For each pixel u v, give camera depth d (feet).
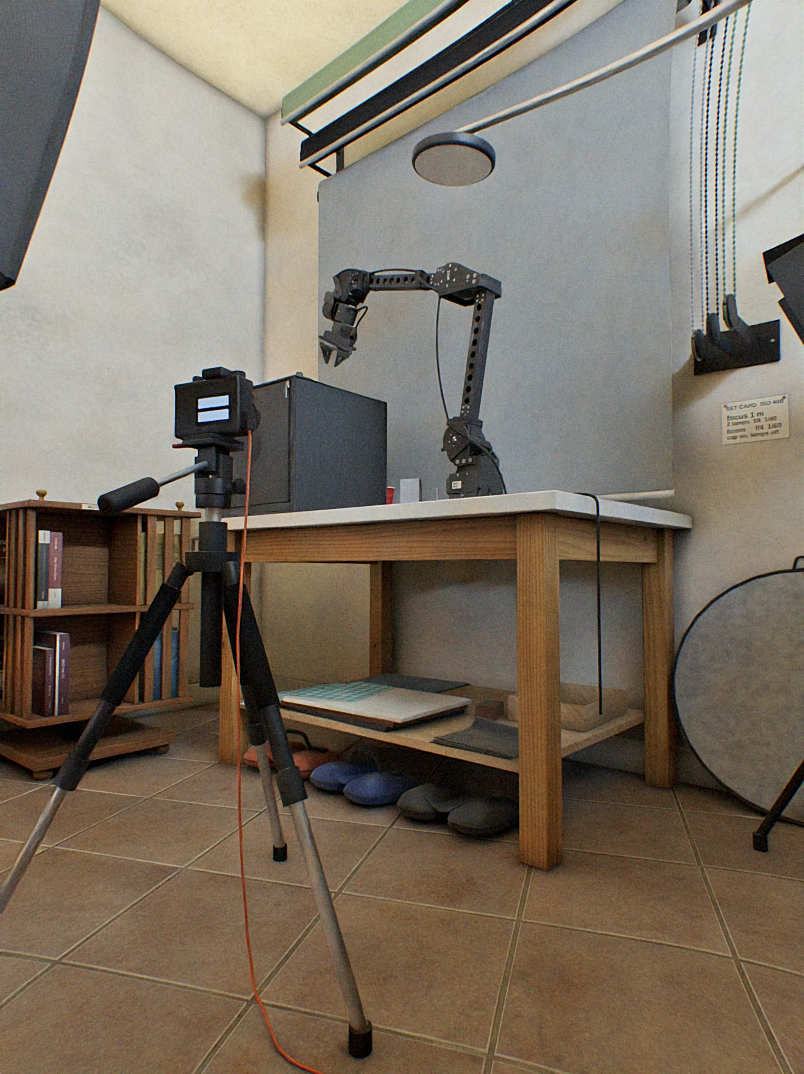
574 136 6.134
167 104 8.830
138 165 8.499
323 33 8.458
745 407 5.541
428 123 7.311
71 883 3.883
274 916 3.518
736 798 5.355
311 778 5.465
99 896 3.729
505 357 6.550
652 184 5.642
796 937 3.394
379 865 4.127
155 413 8.583
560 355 6.158
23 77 2.179
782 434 5.354
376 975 3.006
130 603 6.346
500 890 3.809
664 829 4.710
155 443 8.571
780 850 4.377
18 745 6.139
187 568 3.211
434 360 7.139
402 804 4.818
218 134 9.409
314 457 5.838
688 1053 2.599
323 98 7.598
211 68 9.046
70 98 2.229
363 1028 2.533
